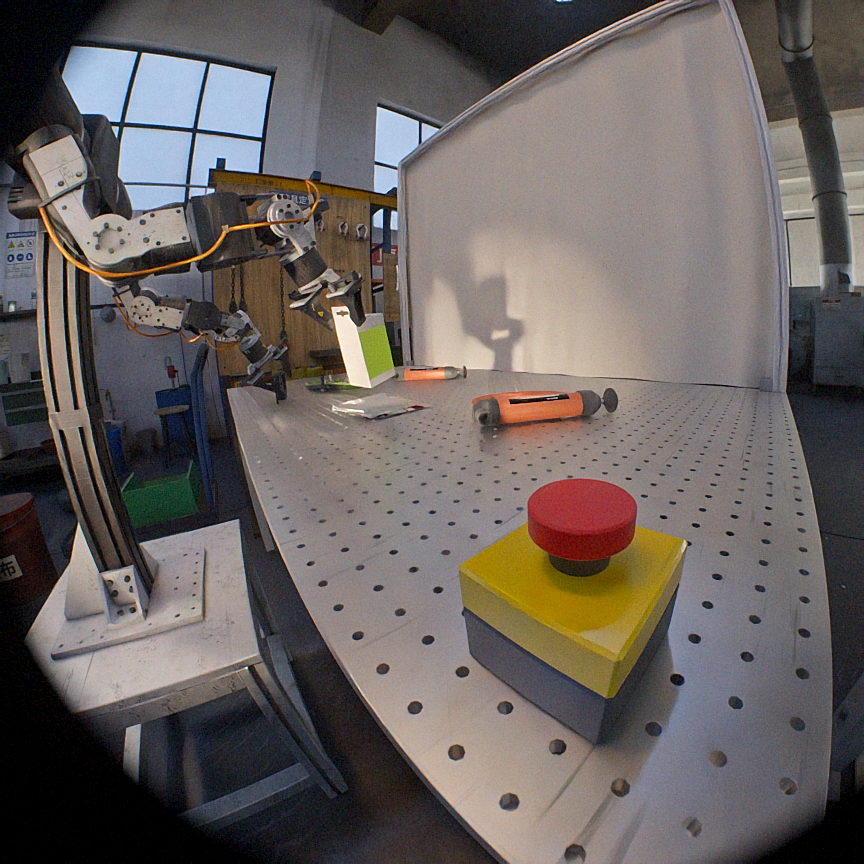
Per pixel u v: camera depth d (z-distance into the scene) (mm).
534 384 880
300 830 266
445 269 1397
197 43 1929
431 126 4450
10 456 1165
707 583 149
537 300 1071
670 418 482
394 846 274
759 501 219
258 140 2787
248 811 232
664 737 75
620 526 96
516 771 70
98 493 291
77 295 264
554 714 89
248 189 1340
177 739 351
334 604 147
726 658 101
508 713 99
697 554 175
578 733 82
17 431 1310
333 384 906
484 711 94
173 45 1766
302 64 2820
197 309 552
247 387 1074
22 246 1240
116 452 1635
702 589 145
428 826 318
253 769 355
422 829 312
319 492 282
